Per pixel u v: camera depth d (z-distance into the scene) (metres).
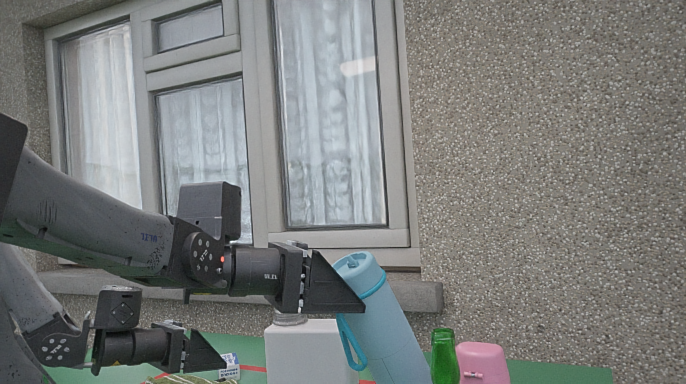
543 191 1.234
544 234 1.236
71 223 0.343
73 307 2.091
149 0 1.974
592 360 1.193
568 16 1.199
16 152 0.287
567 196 1.209
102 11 2.103
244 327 1.676
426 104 1.366
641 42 1.131
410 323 1.403
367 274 0.599
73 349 0.745
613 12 1.155
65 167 2.269
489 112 1.289
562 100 1.209
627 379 1.160
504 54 1.269
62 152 2.280
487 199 1.297
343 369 0.812
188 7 1.863
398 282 1.388
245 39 1.762
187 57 1.868
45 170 0.324
